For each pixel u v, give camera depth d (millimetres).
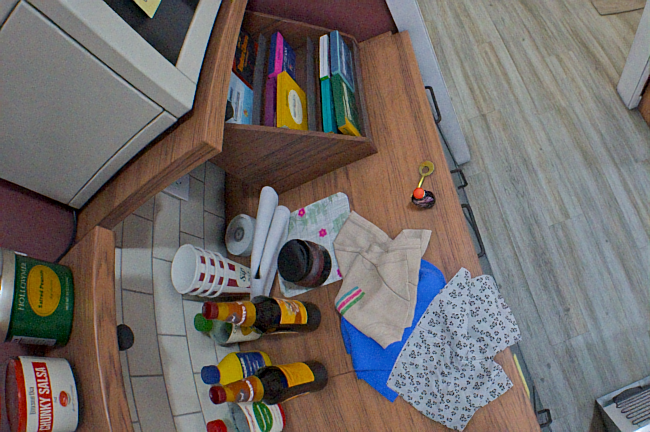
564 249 1553
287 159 598
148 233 422
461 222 659
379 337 555
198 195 599
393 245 622
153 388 319
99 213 253
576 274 1517
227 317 374
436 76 1057
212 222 630
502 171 1677
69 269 174
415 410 554
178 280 448
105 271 194
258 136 503
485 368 569
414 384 564
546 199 1627
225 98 318
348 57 758
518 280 1518
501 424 544
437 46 1949
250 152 527
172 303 439
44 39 84
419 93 756
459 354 555
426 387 564
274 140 533
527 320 1464
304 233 661
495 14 2019
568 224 1587
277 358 583
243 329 526
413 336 571
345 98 660
